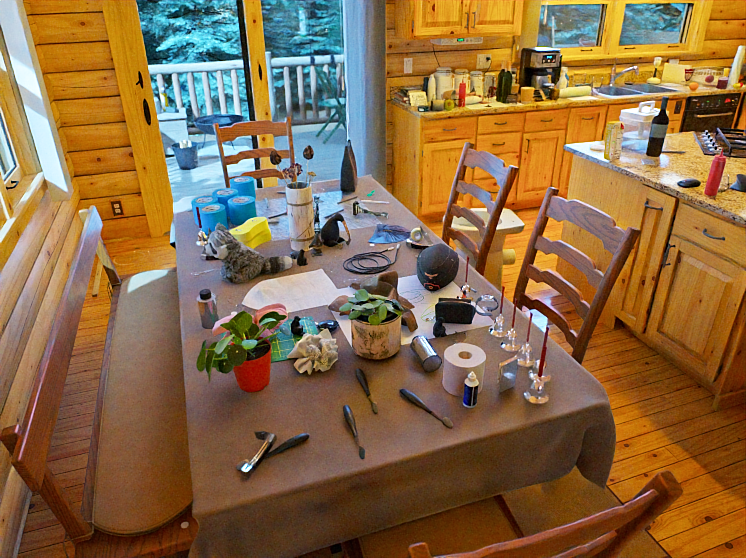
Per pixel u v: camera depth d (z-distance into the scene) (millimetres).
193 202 2554
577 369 1580
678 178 2638
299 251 2269
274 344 1713
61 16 3541
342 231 2494
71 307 1834
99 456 1672
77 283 1977
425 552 769
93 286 3648
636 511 885
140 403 1870
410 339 1734
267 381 1532
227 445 1342
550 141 4488
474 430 1374
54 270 3080
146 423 1783
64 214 3464
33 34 3388
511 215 3446
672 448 2328
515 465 1447
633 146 3155
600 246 3109
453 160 4267
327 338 1711
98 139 3921
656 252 2698
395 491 1335
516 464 1447
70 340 1729
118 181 4095
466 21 4096
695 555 1889
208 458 1302
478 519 1431
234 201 2589
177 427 1769
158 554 1436
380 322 1541
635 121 2997
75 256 2099
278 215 2655
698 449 2320
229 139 3259
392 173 4790
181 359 2099
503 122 4261
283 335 1757
